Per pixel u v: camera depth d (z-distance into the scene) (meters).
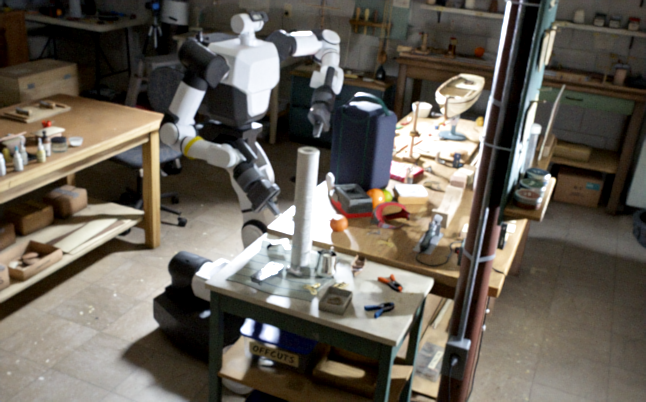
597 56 4.974
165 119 2.424
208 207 4.393
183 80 2.388
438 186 2.839
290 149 5.556
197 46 2.373
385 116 2.573
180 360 2.924
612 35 4.880
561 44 5.041
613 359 3.173
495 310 3.494
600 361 3.151
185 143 2.411
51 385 2.716
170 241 3.922
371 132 2.564
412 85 5.601
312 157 2.015
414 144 3.258
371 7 5.481
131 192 4.264
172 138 2.401
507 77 1.714
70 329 3.069
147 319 3.186
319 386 2.122
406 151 3.186
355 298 2.008
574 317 3.490
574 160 4.831
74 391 2.694
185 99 2.392
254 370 2.171
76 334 3.038
